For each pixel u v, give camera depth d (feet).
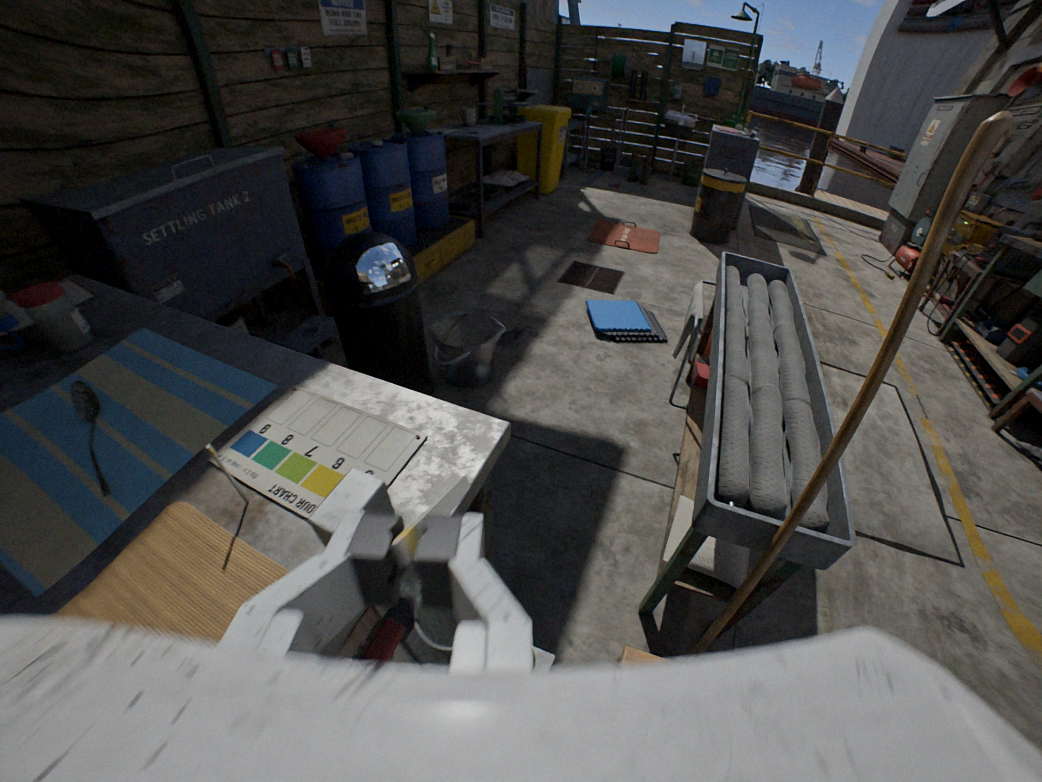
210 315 4.683
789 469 2.905
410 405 1.705
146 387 1.711
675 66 15.073
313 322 6.226
